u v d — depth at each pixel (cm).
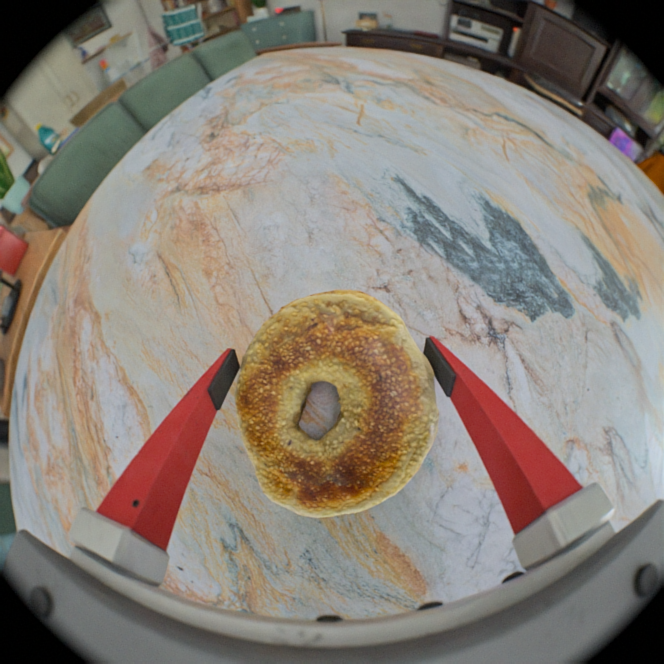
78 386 13.7
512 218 15.2
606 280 13.3
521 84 95.0
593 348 12.0
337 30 119.5
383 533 10.5
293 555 10.3
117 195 20.2
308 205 16.2
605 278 13.4
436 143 17.9
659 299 12.2
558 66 59.1
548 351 12.3
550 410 11.4
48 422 13.0
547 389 11.7
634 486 8.1
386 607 8.8
